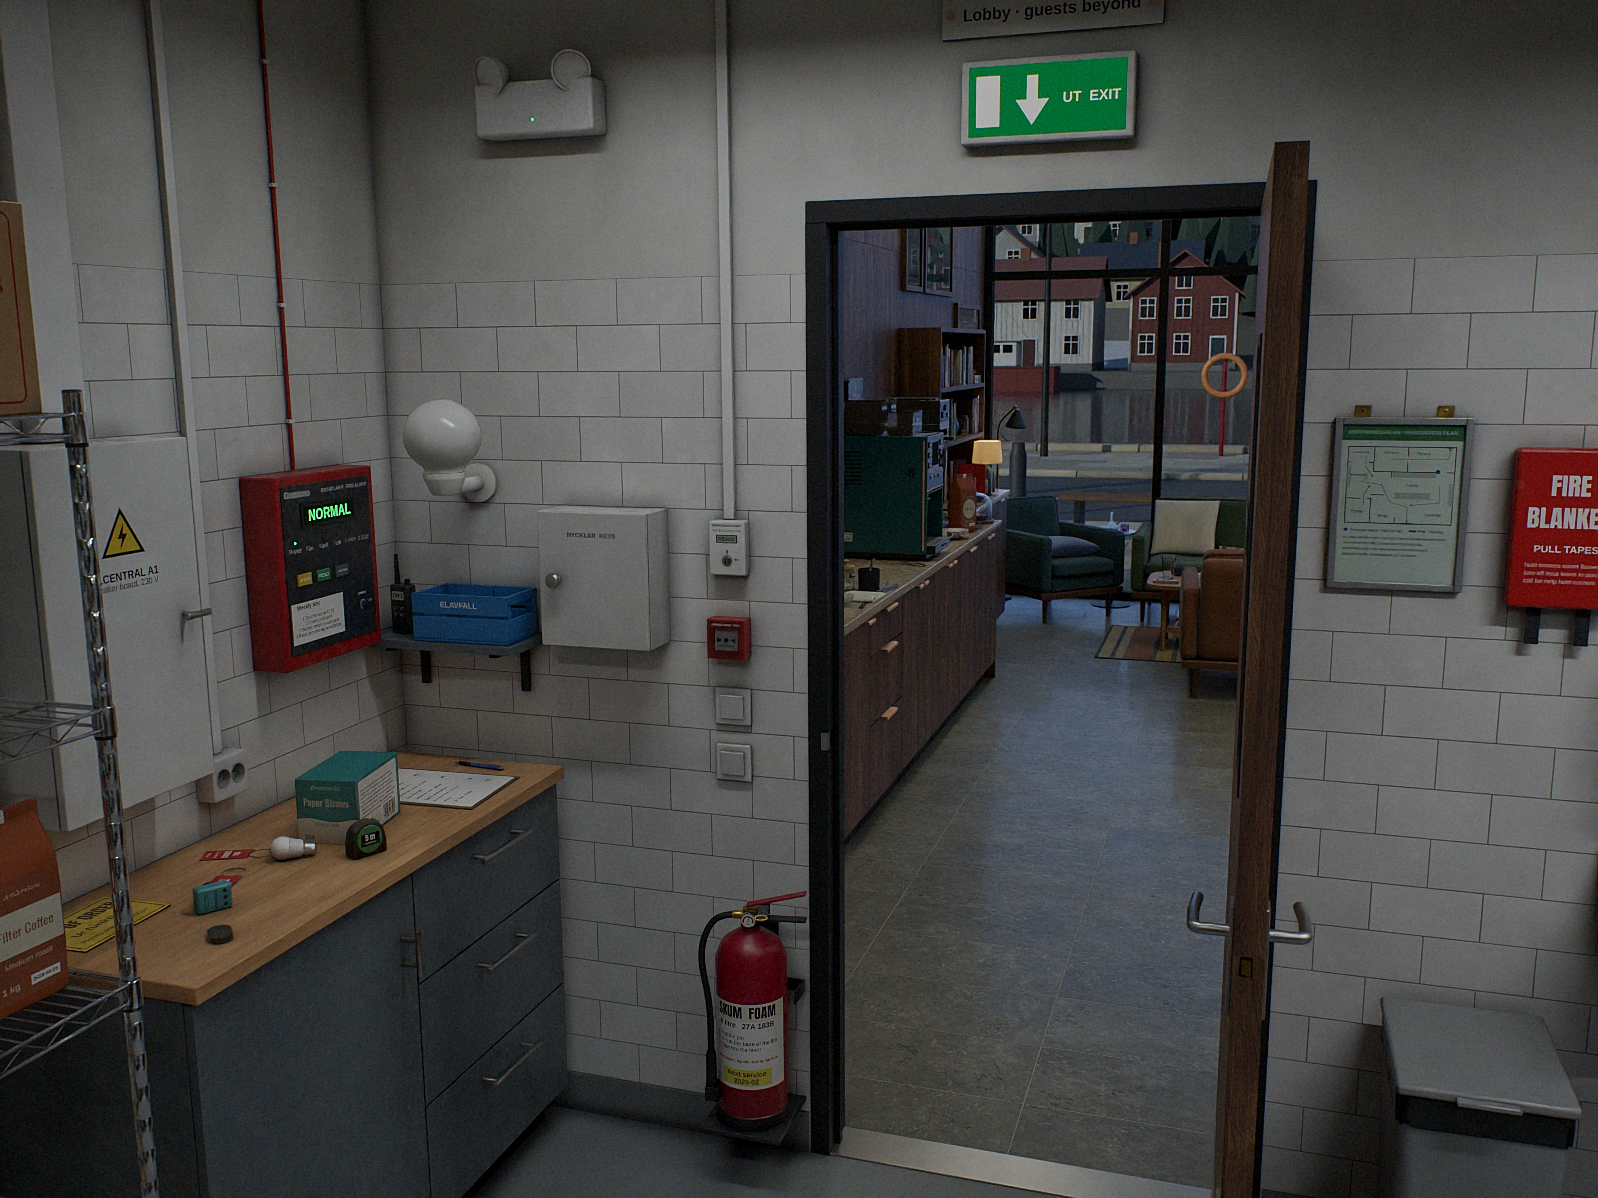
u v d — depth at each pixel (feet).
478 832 9.509
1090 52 8.678
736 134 9.476
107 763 6.306
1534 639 8.386
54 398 7.579
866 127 9.192
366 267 10.373
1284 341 5.829
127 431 8.251
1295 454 8.688
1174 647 28.275
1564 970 8.720
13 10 7.215
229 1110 7.256
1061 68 8.636
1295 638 8.889
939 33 8.944
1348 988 9.160
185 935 7.525
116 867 6.392
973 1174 10.310
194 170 8.664
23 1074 7.408
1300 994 9.266
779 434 9.745
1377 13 8.147
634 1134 10.895
